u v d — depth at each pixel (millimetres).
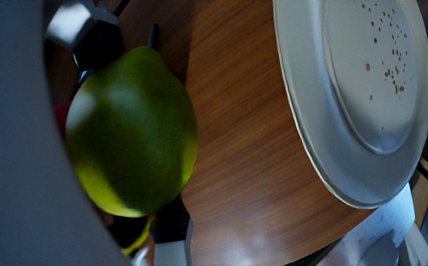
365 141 71
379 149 69
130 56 54
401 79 50
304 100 67
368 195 70
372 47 55
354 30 57
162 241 65
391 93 57
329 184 73
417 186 541
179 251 60
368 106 66
